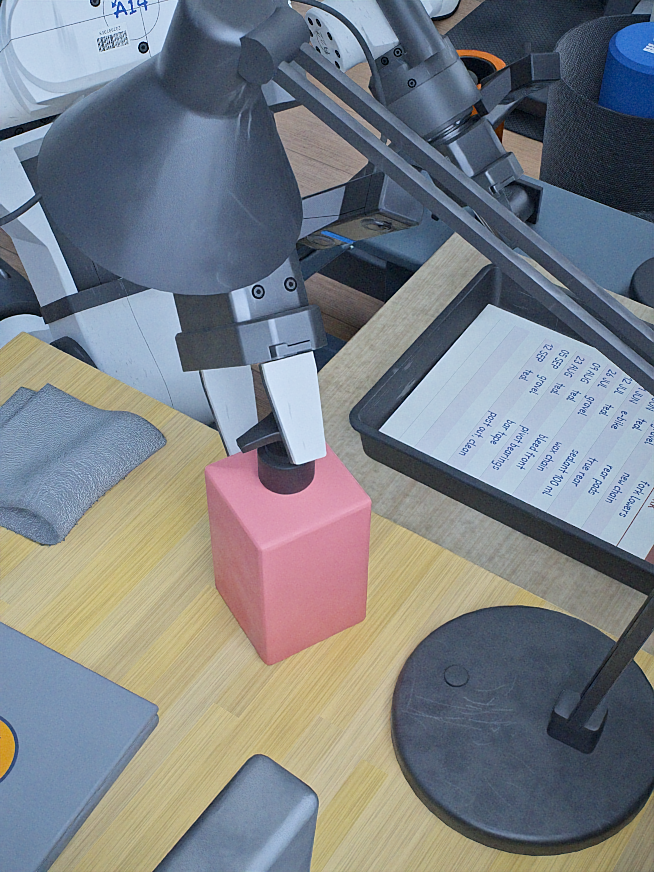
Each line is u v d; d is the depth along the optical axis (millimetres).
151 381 1234
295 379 722
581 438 1086
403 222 745
